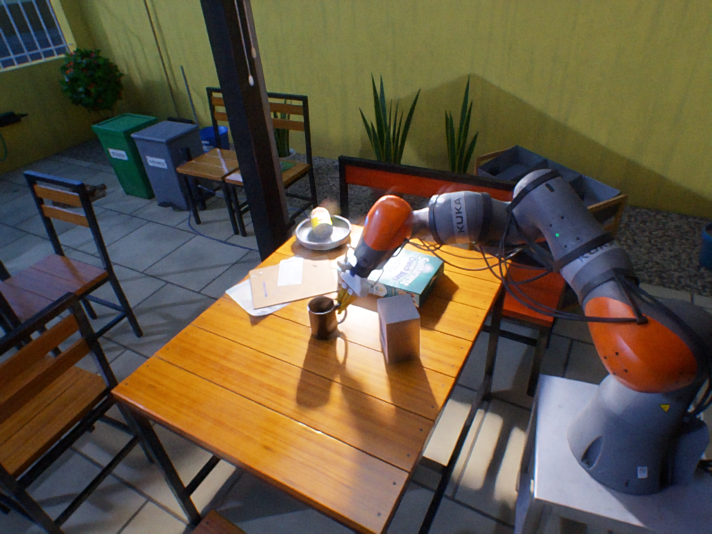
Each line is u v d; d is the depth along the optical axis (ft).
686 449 3.330
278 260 5.491
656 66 8.933
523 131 10.805
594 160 10.396
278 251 5.651
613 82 9.416
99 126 11.686
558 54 9.618
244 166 6.572
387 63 11.507
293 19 12.094
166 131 11.154
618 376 2.964
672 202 10.090
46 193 7.041
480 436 6.052
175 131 11.108
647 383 2.833
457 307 4.597
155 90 16.079
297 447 3.449
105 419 5.950
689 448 3.319
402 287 4.626
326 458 3.360
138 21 14.735
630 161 10.053
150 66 15.563
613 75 9.351
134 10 14.567
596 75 9.493
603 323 3.048
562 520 5.139
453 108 11.315
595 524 3.429
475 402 5.811
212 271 9.549
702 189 9.680
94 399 5.111
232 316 4.718
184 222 11.347
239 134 6.280
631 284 3.023
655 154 9.750
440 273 4.953
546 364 6.957
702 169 9.486
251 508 5.484
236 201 10.066
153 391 3.983
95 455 6.210
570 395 4.191
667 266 8.671
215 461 5.400
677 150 9.518
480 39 10.183
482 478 5.591
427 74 11.171
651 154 9.786
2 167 14.723
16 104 14.660
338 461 3.334
